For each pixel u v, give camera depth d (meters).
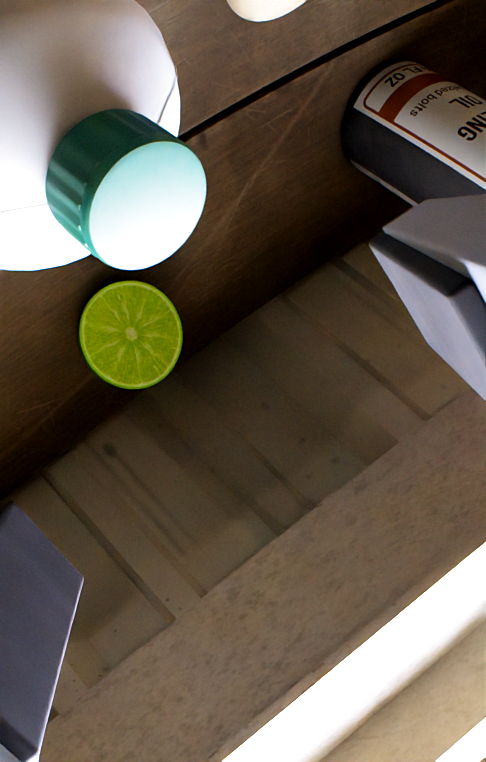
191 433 0.481
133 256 0.157
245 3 0.282
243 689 0.410
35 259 0.174
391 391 0.456
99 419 0.460
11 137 0.142
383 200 0.466
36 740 0.070
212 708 0.409
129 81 0.147
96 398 0.446
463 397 0.443
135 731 0.411
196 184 0.152
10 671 0.072
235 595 0.425
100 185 0.139
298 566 0.425
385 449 0.453
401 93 0.371
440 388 0.474
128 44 0.145
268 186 0.404
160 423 0.490
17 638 0.075
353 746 0.497
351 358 0.465
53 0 0.133
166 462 0.482
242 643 0.417
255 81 0.346
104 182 0.139
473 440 0.435
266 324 0.479
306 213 0.436
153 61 0.152
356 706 0.462
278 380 0.488
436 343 0.074
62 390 0.425
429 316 0.066
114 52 0.143
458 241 0.053
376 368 0.484
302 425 0.478
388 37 0.367
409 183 0.390
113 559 0.467
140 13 0.149
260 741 0.398
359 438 0.463
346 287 0.505
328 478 0.465
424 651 0.470
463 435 0.436
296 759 0.462
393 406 0.452
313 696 0.396
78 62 0.139
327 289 0.506
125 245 0.153
